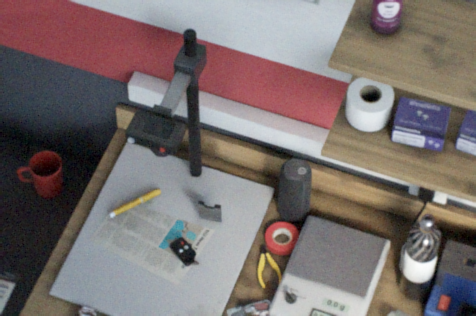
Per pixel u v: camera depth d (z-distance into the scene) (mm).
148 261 3202
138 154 3370
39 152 3458
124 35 3165
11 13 3259
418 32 2615
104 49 3236
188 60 2960
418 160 2792
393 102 2874
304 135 3147
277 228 3245
